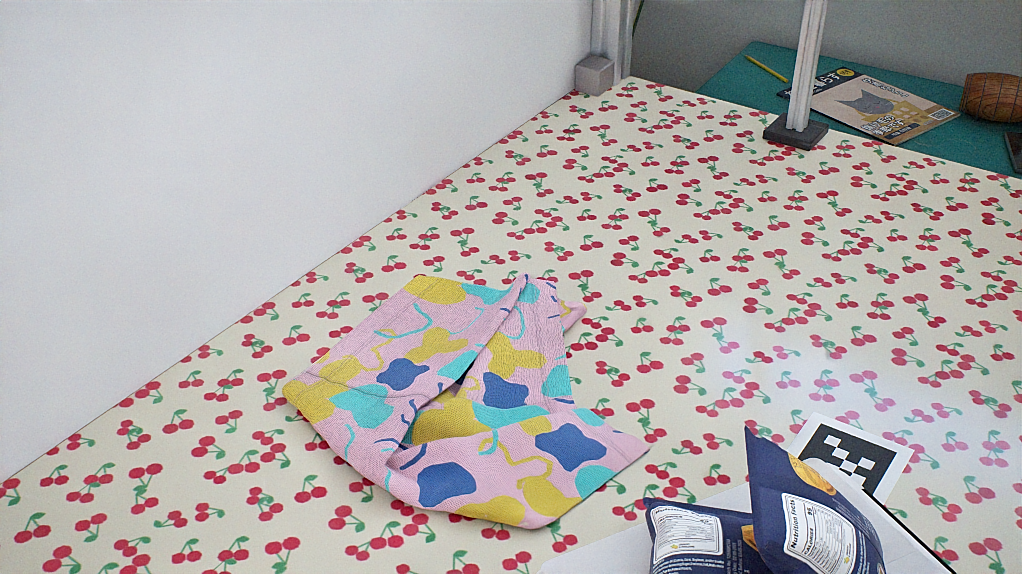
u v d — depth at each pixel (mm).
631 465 966
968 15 2441
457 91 1317
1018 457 978
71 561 878
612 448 969
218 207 1052
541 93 1479
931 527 913
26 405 940
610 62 1532
